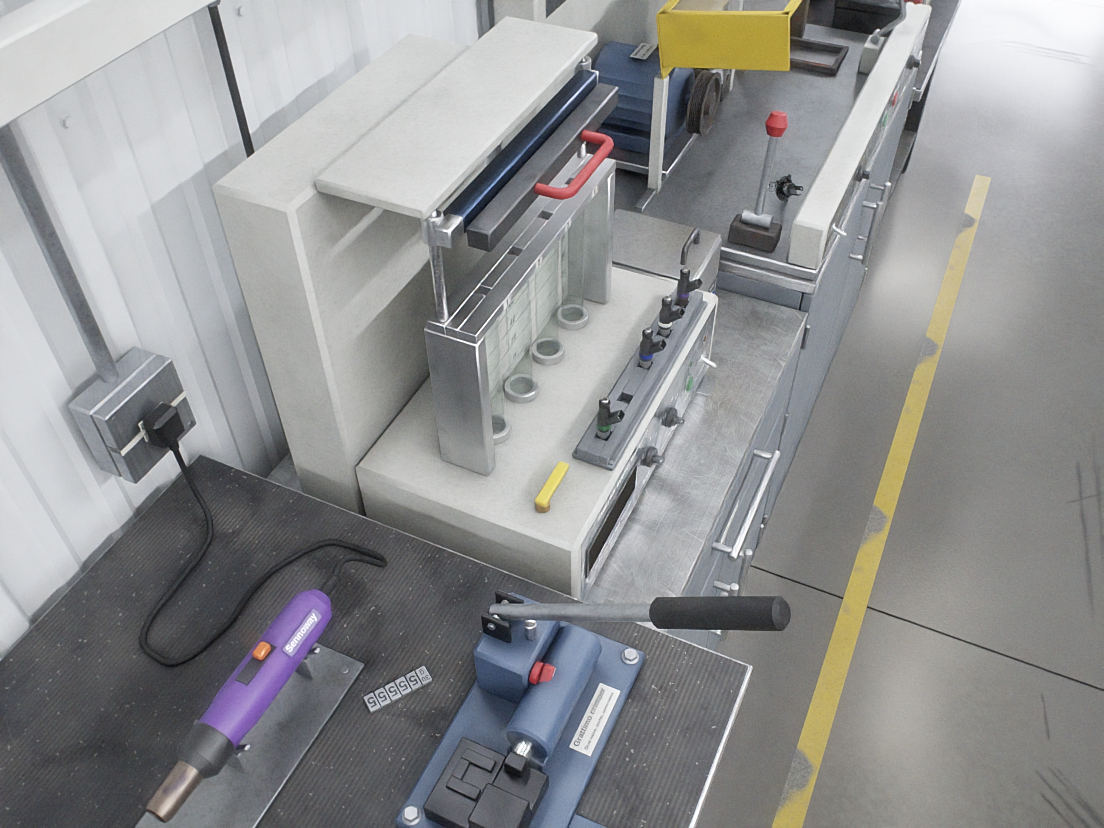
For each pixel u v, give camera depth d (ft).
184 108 3.489
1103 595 6.996
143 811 3.001
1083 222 10.213
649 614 2.696
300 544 3.710
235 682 2.954
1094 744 6.215
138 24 2.961
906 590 7.047
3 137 2.723
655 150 5.616
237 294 4.068
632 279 4.771
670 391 4.324
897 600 6.989
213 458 4.287
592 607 2.840
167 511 3.830
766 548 7.324
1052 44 13.096
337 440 3.850
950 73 12.552
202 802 3.005
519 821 2.787
